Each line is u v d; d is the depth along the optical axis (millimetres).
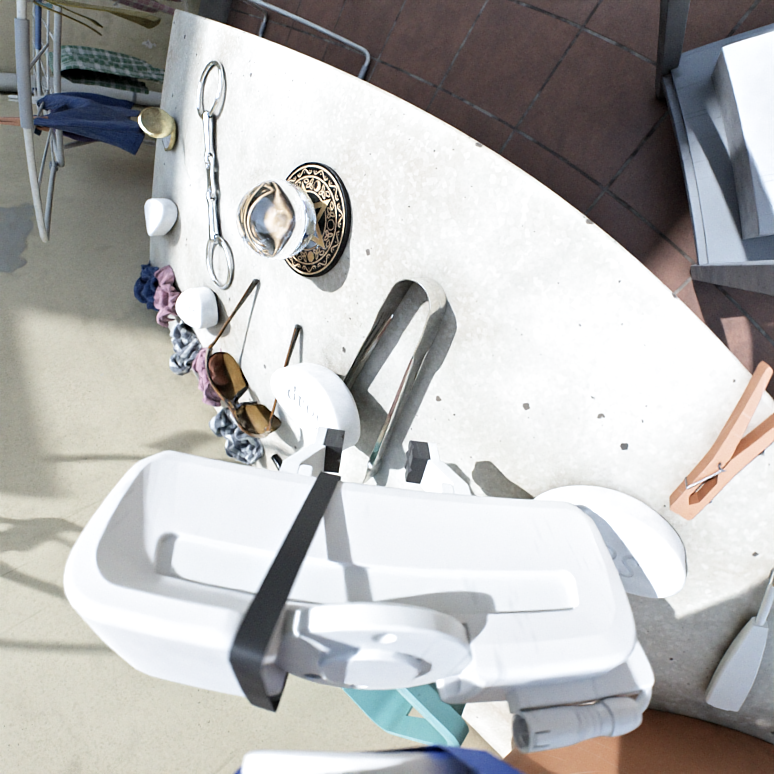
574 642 84
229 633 64
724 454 119
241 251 324
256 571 92
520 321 175
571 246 146
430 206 184
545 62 643
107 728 221
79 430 389
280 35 1090
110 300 545
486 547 114
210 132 289
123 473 391
